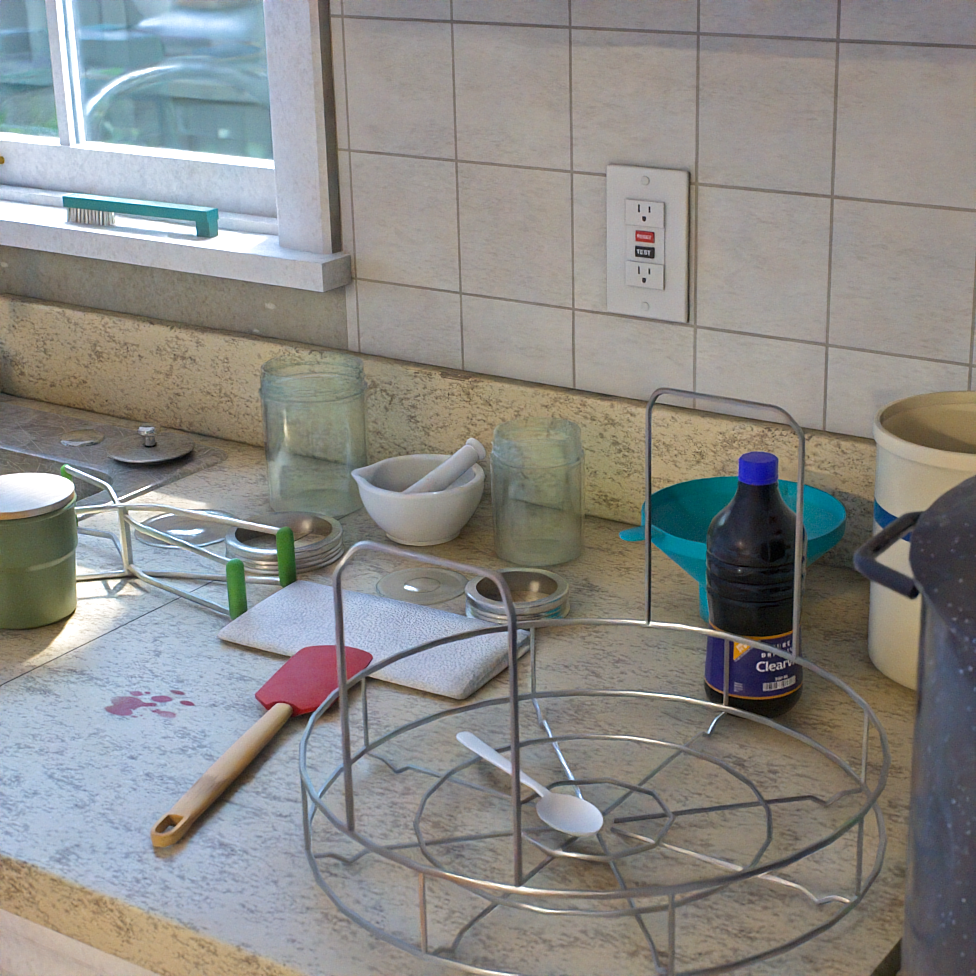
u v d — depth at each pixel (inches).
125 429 69.31
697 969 35.89
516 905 38.24
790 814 42.27
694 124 54.48
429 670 48.94
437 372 61.91
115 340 69.91
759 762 44.58
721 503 54.20
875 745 45.24
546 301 59.20
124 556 55.99
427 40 58.80
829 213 52.94
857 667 49.30
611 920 38.45
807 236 53.53
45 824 42.67
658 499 53.29
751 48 52.79
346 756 36.70
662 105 54.88
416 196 60.83
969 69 49.51
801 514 43.03
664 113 54.92
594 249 57.64
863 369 53.77
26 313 72.22
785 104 52.71
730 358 56.10
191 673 49.95
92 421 70.46
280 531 54.11
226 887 39.99
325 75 61.38
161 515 61.01
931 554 29.92
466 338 61.39
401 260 61.94
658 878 39.91
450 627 51.20
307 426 65.78
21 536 51.63
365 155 61.49
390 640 50.59
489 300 60.42
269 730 45.88
